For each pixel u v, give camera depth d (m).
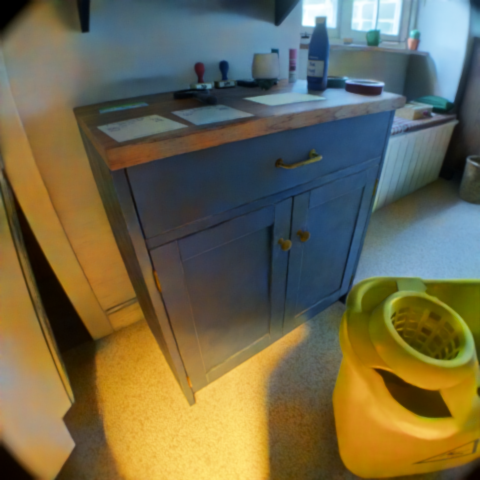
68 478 0.610
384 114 0.664
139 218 0.428
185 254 0.513
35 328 0.584
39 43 0.523
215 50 0.759
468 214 1.637
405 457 0.480
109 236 0.843
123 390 0.829
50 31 0.524
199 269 0.560
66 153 0.669
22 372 0.530
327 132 0.578
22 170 0.614
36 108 0.584
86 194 0.746
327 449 0.690
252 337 0.811
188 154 0.424
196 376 0.729
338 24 1.448
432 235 1.464
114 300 0.961
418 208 1.700
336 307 1.088
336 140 0.606
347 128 0.608
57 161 0.665
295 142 0.539
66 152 0.668
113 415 0.765
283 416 0.767
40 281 1.227
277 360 0.913
